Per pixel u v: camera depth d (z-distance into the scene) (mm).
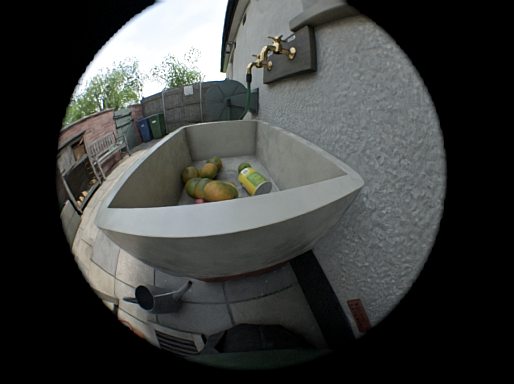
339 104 188
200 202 257
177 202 341
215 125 531
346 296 117
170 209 86
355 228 180
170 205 284
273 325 179
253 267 182
